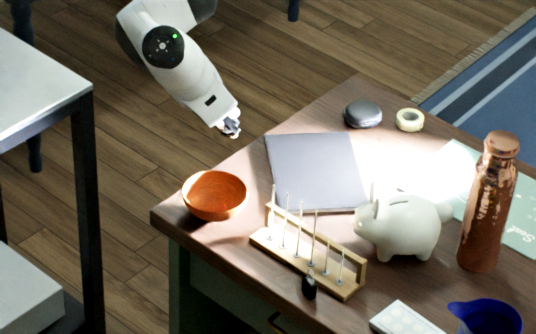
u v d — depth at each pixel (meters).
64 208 3.554
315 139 2.359
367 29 4.396
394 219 2.053
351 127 2.412
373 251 2.132
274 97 4.039
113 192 3.621
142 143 3.812
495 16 4.509
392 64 4.227
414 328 1.974
